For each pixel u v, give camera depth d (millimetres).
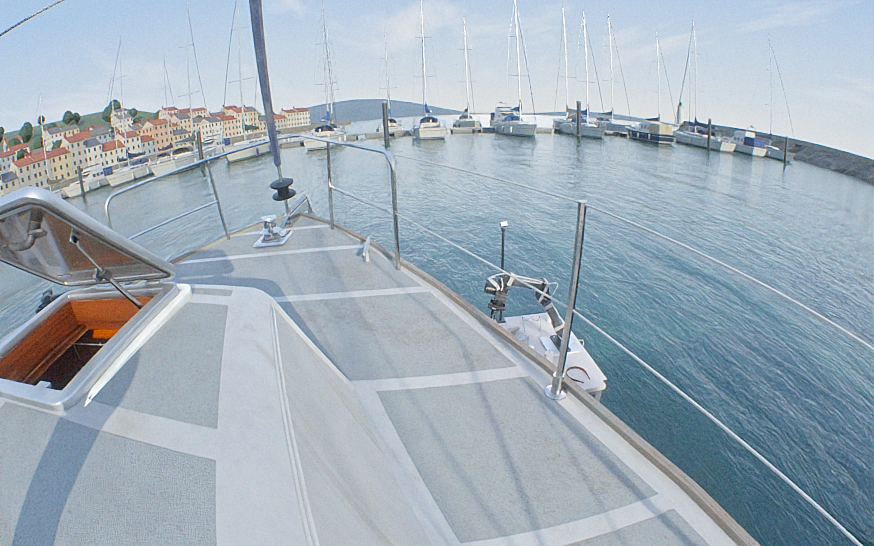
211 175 2491
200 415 555
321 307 1745
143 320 761
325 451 680
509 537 724
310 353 1094
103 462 387
